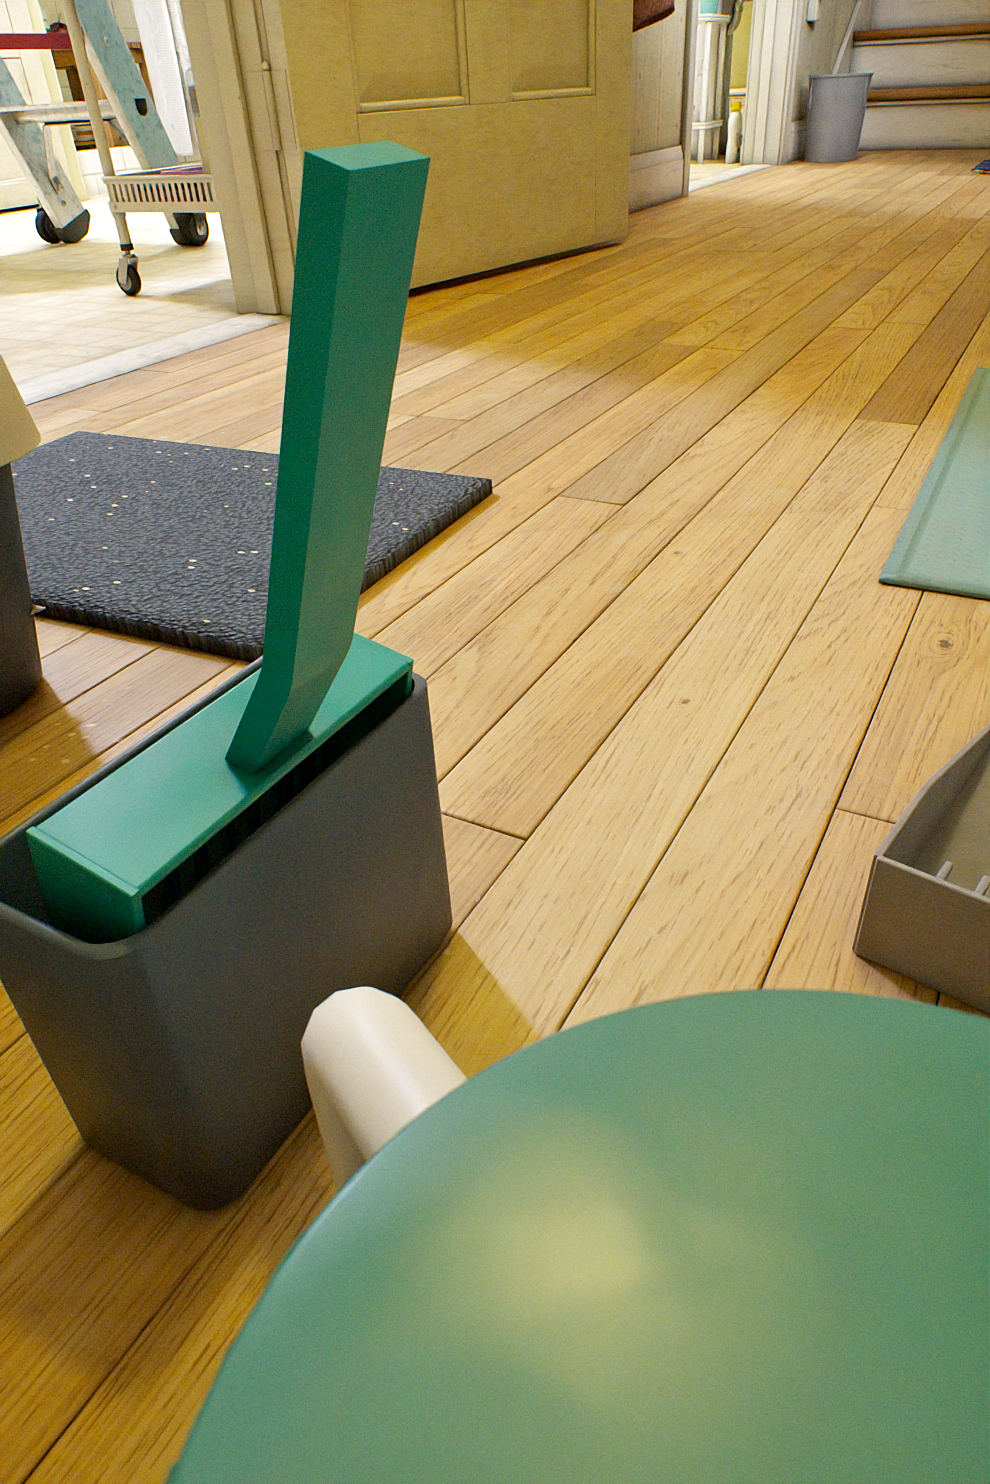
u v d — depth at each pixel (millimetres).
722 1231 74
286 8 1194
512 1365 67
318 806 271
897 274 1485
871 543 661
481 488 757
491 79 1486
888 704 495
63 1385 250
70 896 233
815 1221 74
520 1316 70
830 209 2190
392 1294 72
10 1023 350
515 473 814
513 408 974
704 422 905
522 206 1631
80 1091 275
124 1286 270
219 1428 65
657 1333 68
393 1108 128
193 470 824
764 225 2016
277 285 1411
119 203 1564
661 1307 70
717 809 432
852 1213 75
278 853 260
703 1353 67
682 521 709
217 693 314
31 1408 246
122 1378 250
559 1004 345
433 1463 63
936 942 331
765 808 431
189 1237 281
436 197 1482
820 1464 61
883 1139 80
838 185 2624
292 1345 69
